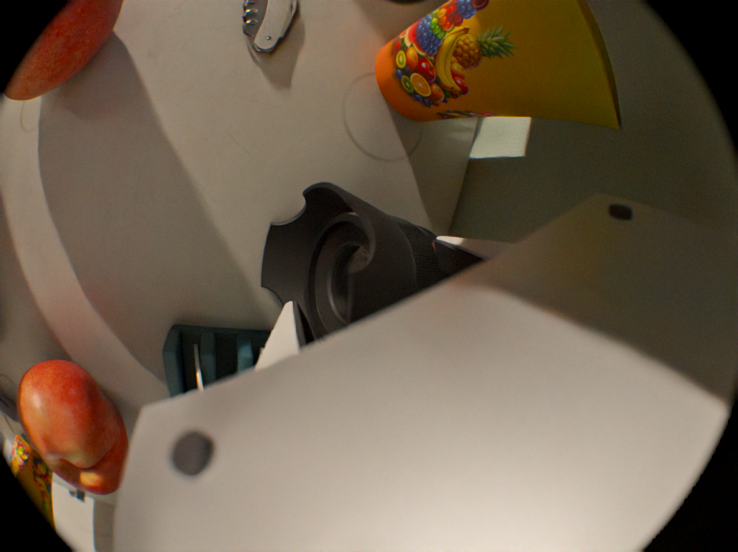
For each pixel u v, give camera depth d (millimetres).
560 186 114
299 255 133
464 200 184
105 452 54
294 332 68
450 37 63
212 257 115
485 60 60
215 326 127
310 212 116
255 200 116
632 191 70
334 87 111
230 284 124
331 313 124
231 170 105
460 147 167
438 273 99
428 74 87
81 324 79
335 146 125
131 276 93
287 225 122
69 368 60
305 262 136
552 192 120
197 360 104
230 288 125
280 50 89
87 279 77
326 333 120
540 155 125
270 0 66
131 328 99
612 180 82
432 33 68
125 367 101
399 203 158
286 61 93
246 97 93
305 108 109
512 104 73
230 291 125
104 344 90
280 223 121
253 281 130
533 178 132
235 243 118
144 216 89
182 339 111
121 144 69
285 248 129
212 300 122
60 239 61
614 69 54
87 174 62
